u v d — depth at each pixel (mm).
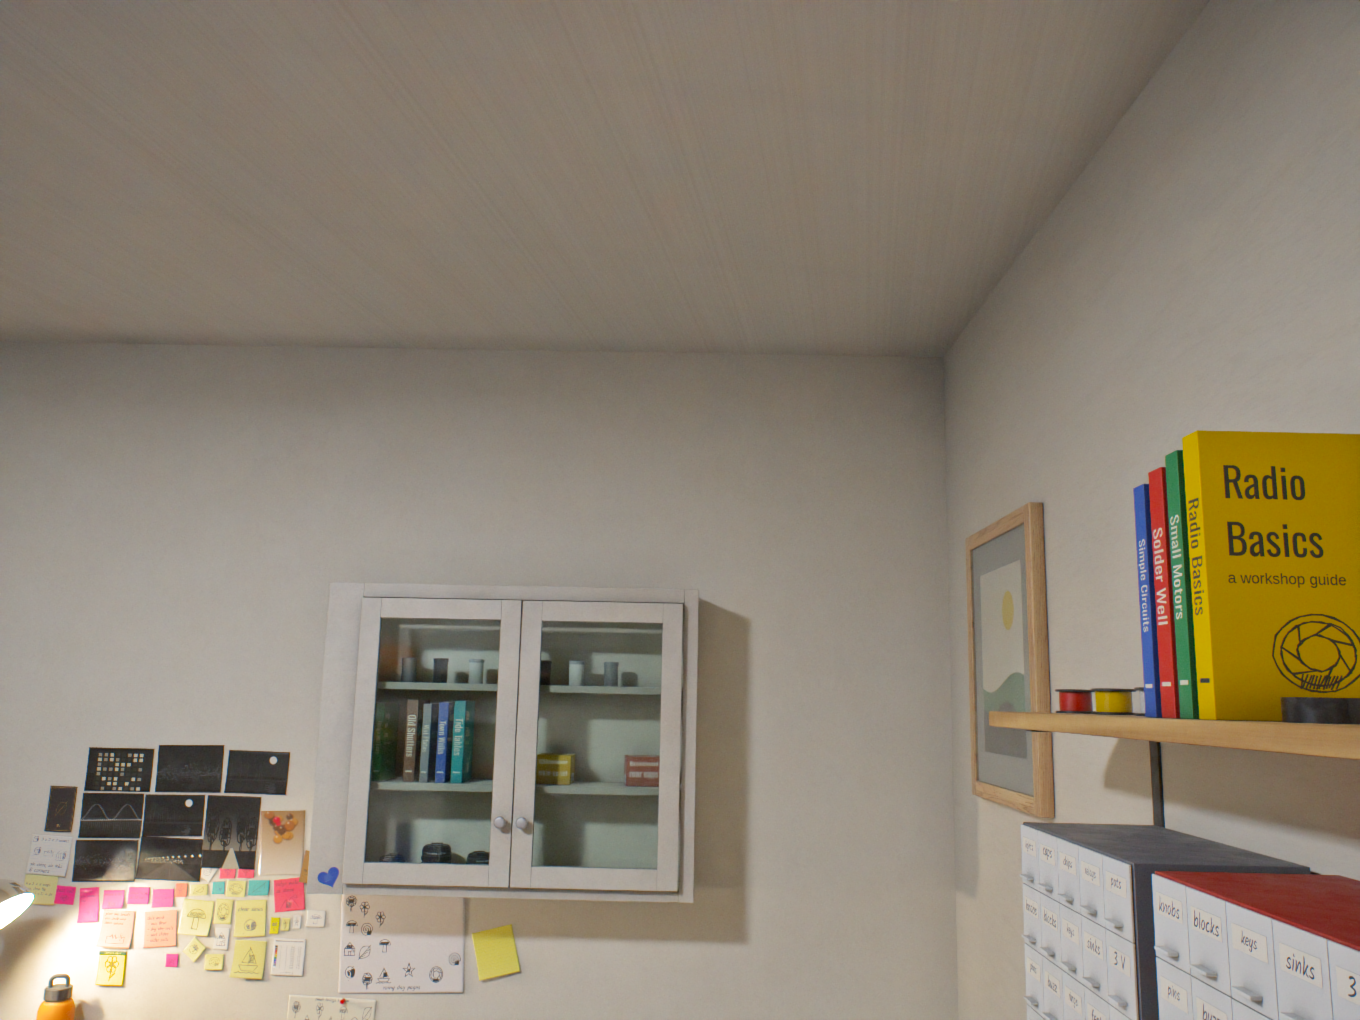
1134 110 1458
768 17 1296
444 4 1284
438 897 2351
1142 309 1419
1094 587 1570
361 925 2343
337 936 2341
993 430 2113
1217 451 905
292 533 2496
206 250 2021
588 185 1732
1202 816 1229
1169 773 1315
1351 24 975
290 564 2484
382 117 1540
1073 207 1687
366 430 2537
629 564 2474
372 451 2528
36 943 2347
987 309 2173
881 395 2536
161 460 2530
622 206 1803
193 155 1661
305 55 1393
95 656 2453
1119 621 1476
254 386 2559
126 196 1805
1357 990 656
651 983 2317
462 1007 2313
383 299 2254
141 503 2513
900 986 2310
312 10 1301
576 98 1480
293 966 2330
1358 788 944
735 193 1748
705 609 2454
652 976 2319
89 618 2468
